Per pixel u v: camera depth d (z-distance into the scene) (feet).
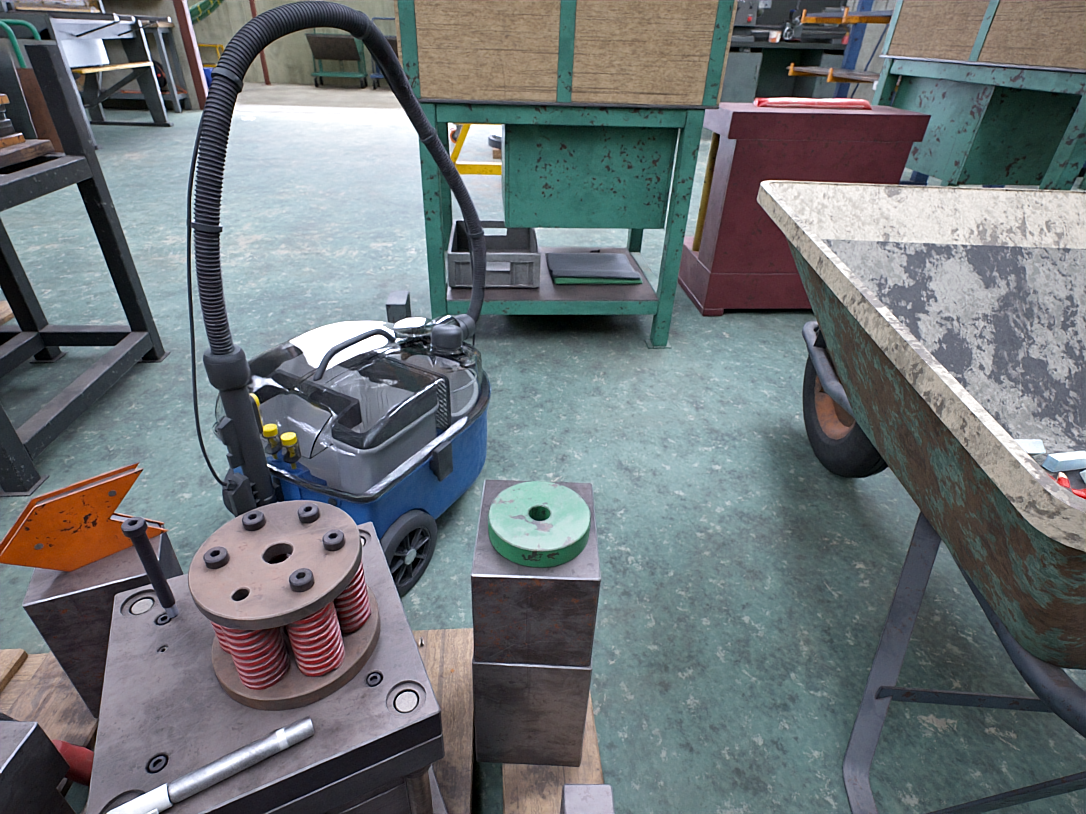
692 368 6.344
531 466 4.848
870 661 3.431
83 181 5.189
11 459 4.262
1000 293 3.488
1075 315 3.439
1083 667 1.949
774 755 2.969
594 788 1.579
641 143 5.726
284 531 1.736
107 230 5.417
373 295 7.772
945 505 2.254
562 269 6.751
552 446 5.088
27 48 4.666
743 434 5.326
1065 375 3.321
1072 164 5.223
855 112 6.471
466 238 7.500
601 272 6.749
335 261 8.817
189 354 6.273
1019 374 3.325
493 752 2.423
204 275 2.645
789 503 4.560
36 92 13.187
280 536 1.719
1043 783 1.846
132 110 21.247
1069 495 1.442
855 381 2.961
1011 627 2.037
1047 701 1.945
